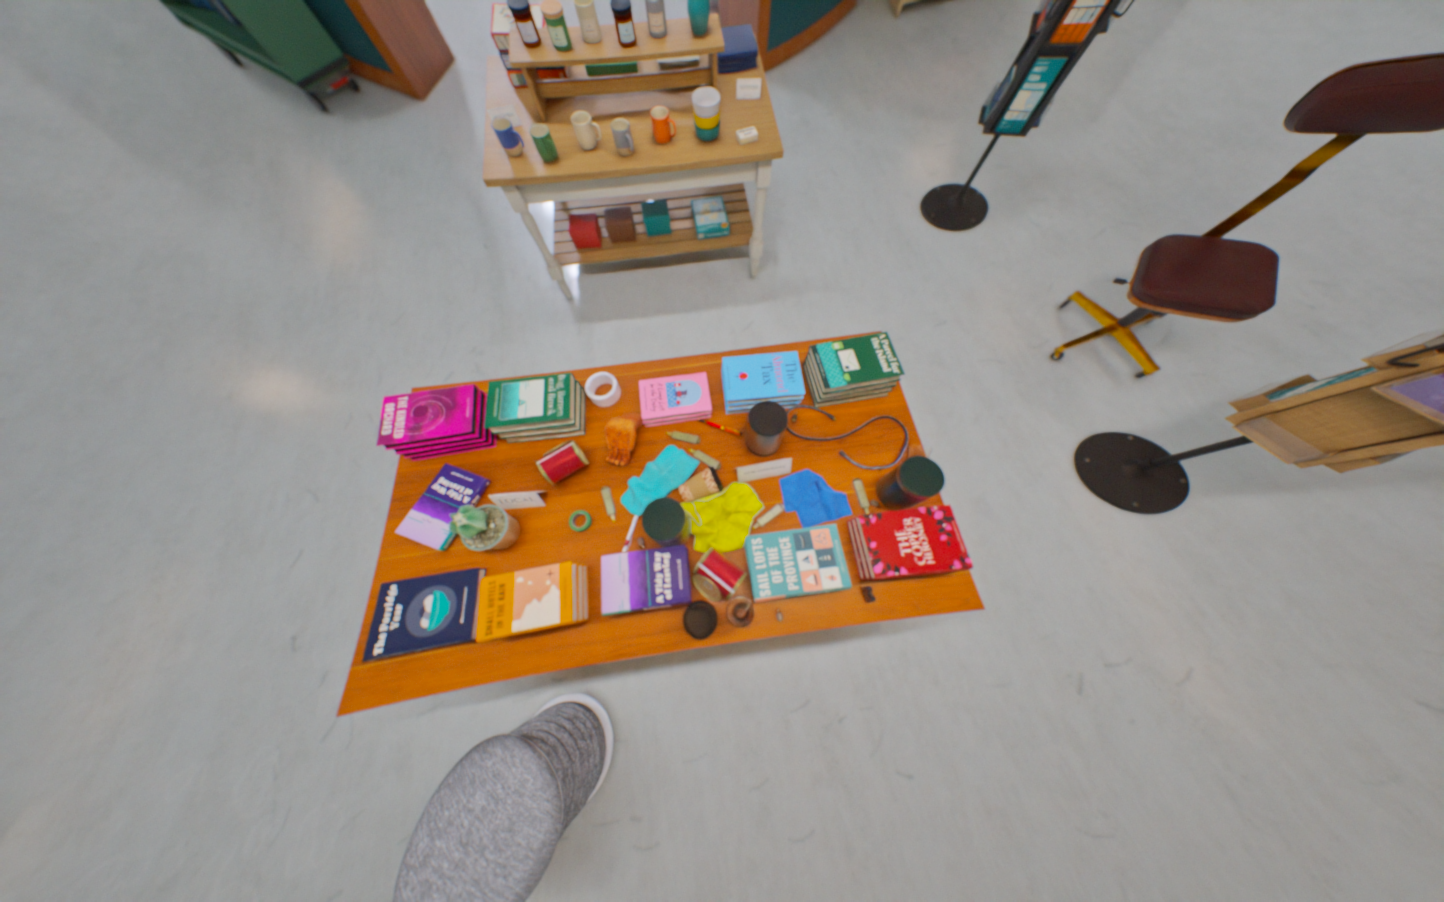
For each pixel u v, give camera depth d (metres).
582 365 2.208
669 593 0.951
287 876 1.480
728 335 2.265
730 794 1.492
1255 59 2.876
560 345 2.262
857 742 1.542
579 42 1.661
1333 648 1.670
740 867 1.427
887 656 1.644
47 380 2.198
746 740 1.548
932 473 0.970
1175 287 1.741
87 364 2.232
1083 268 2.369
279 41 2.711
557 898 1.417
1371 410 1.291
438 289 2.425
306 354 2.257
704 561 0.982
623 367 1.301
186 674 1.705
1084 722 1.568
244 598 1.797
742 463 1.167
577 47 1.650
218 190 2.693
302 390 2.173
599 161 1.708
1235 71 2.855
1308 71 2.800
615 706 1.598
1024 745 1.540
